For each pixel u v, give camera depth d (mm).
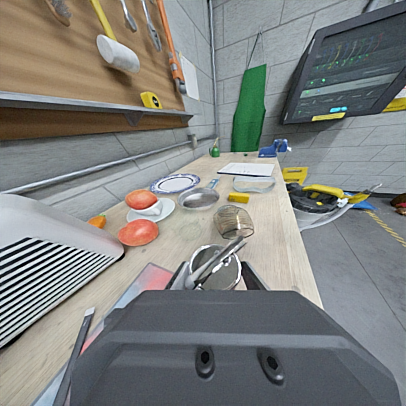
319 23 687
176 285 80
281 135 1198
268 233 258
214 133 1280
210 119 1108
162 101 547
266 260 208
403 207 1174
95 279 212
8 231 109
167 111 464
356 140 1046
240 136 1283
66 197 340
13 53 220
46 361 137
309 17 682
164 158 668
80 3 276
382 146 1023
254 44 815
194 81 759
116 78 370
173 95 600
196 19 652
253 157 828
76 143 334
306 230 1101
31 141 267
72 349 143
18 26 218
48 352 143
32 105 233
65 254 150
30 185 265
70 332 156
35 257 129
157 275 206
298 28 719
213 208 359
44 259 136
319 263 846
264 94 998
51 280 149
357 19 502
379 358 502
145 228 238
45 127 270
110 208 428
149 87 475
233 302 54
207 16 732
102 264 195
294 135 1163
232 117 1209
